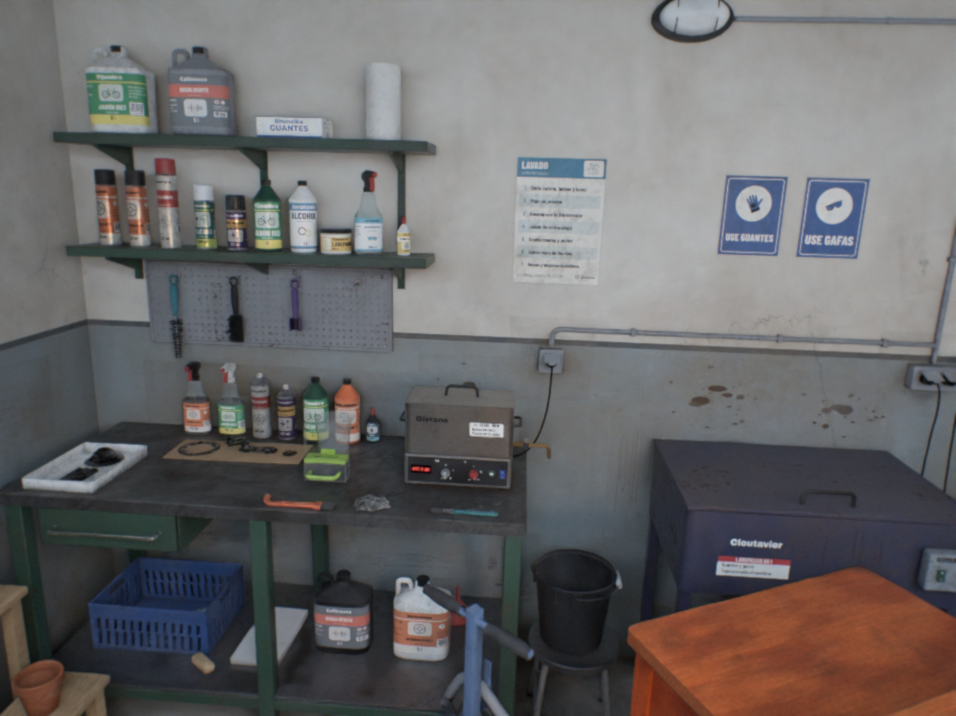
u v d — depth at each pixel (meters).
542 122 2.256
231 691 2.124
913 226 2.247
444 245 2.375
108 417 2.624
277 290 2.438
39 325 2.286
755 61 2.166
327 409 2.451
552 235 2.337
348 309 2.435
